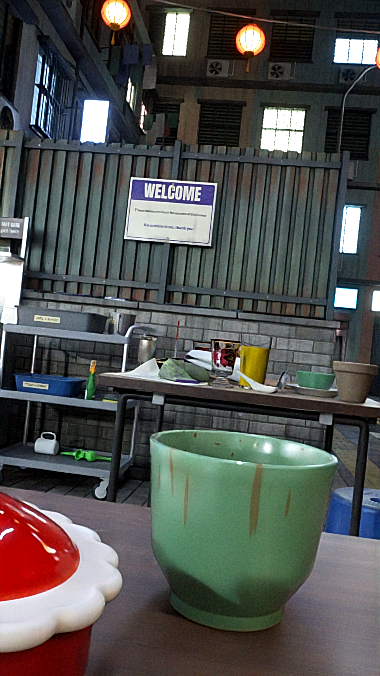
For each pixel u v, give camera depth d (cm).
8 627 11.9
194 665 16.2
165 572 19.1
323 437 342.5
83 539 17.6
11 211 375.1
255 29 597.2
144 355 170.7
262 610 18.4
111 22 617.0
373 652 18.1
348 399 144.0
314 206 358.1
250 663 16.6
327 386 158.2
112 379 144.7
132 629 17.9
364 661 17.4
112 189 373.5
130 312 358.5
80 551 16.5
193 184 361.3
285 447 22.9
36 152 380.3
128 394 150.5
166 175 369.7
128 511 30.4
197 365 160.3
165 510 18.6
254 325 349.4
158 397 148.6
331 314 349.4
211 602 18.2
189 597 18.6
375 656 17.8
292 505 17.6
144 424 355.1
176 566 18.3
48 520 16.7
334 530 167.1
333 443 618.2
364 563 26.2
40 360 364.5
